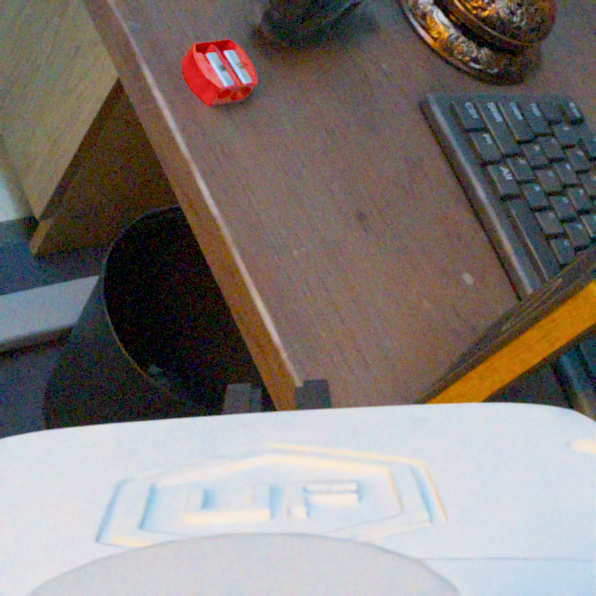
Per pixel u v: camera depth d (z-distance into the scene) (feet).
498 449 0.479
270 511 0.425
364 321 1.875
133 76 1.873
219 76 1.852
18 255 4.399
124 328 4.369
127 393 3.594
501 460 0.465
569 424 0.515
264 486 0.442
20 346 4.218
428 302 1.958
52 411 4.110
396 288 1.933
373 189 1.990
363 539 0.390
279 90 1.969
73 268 4.498
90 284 4.354
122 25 1.858
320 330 1.825
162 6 1.913
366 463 0.464
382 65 2.125
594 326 1.505
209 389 4.441
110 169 4.014
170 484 0.463
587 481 0.443
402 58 2.161
